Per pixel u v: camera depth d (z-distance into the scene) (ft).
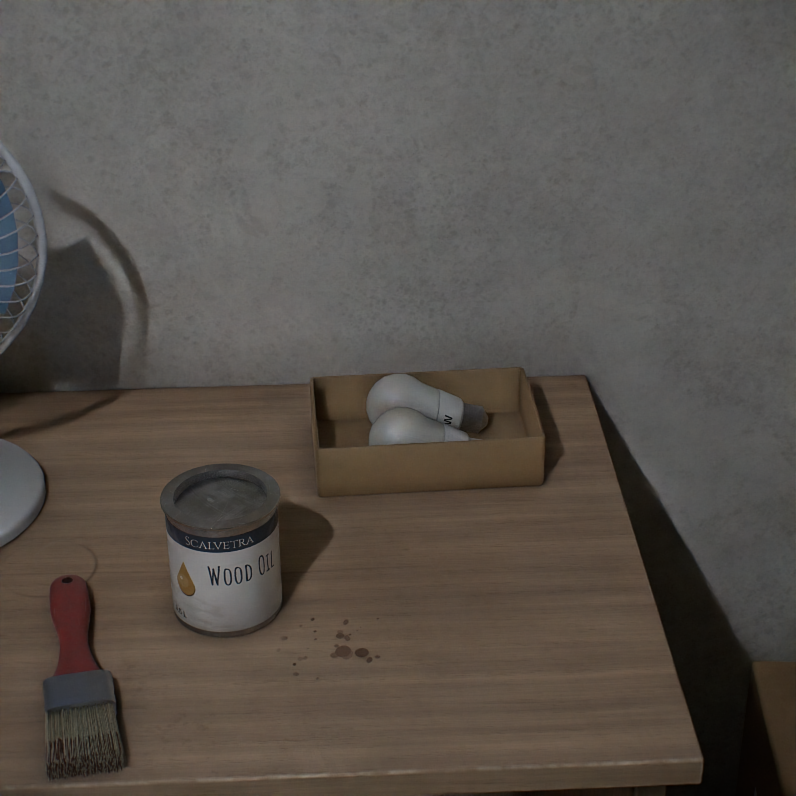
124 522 4.746
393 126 5.031
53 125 4.975
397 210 5.165
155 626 4.330
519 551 4.609
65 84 4.915
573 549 4.616
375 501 4.830
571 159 5.112
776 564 5.902
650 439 5.620
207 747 3.930
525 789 3.899
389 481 4.839
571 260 5.279
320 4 4.837
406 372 5.153
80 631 4.231
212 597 4.220
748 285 5.355
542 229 5.222
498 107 5.018
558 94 5.008
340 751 3.915
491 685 4.117
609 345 5.436
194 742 3.945
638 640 4.266
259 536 4.179
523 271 5.290
